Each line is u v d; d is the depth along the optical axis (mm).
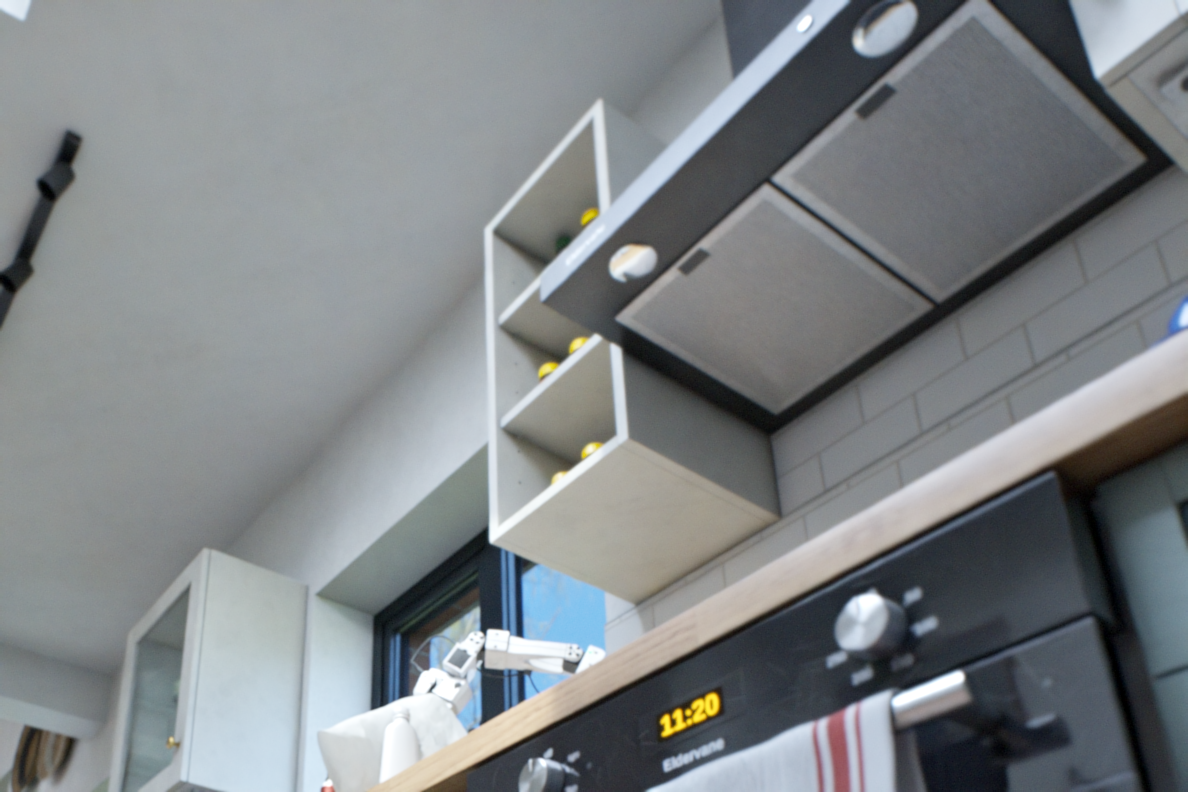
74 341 2960
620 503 1661
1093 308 1330
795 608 838
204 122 2363
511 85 2259
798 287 1459
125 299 2819
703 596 1781
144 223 2605
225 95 2305
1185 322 678
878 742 676
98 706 4628
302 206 2544
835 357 1569
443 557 2918
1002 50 1166
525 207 1968
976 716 670
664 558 1786
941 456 1463
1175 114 1072
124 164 2464
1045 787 647
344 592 3095
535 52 2195
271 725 2936
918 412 1510
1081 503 695
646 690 957
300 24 2164
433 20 2146
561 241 2001
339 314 2834
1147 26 1012
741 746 851
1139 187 1312
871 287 1454
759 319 1512
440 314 2819
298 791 2906
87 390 3129
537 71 2230
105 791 4563
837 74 1203
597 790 981
